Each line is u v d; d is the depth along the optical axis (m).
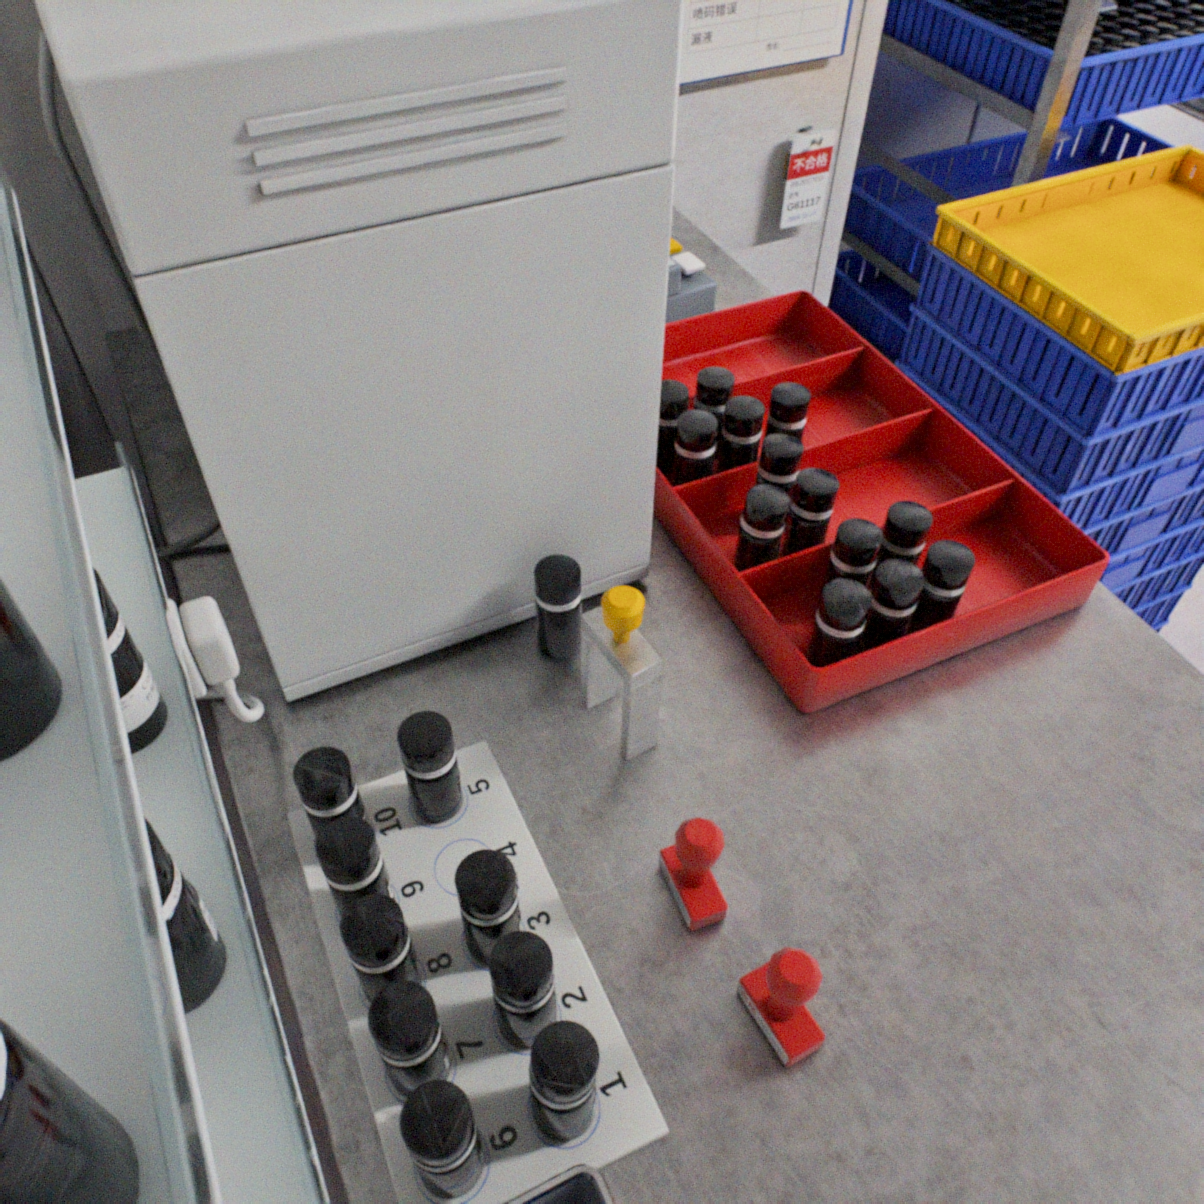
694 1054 0.501
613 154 0.481
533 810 0.594
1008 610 0.661
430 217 0.462
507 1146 0.468
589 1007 0.511
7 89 0.816
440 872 0.561
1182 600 1.782
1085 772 0.615
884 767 0.616
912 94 1.717
